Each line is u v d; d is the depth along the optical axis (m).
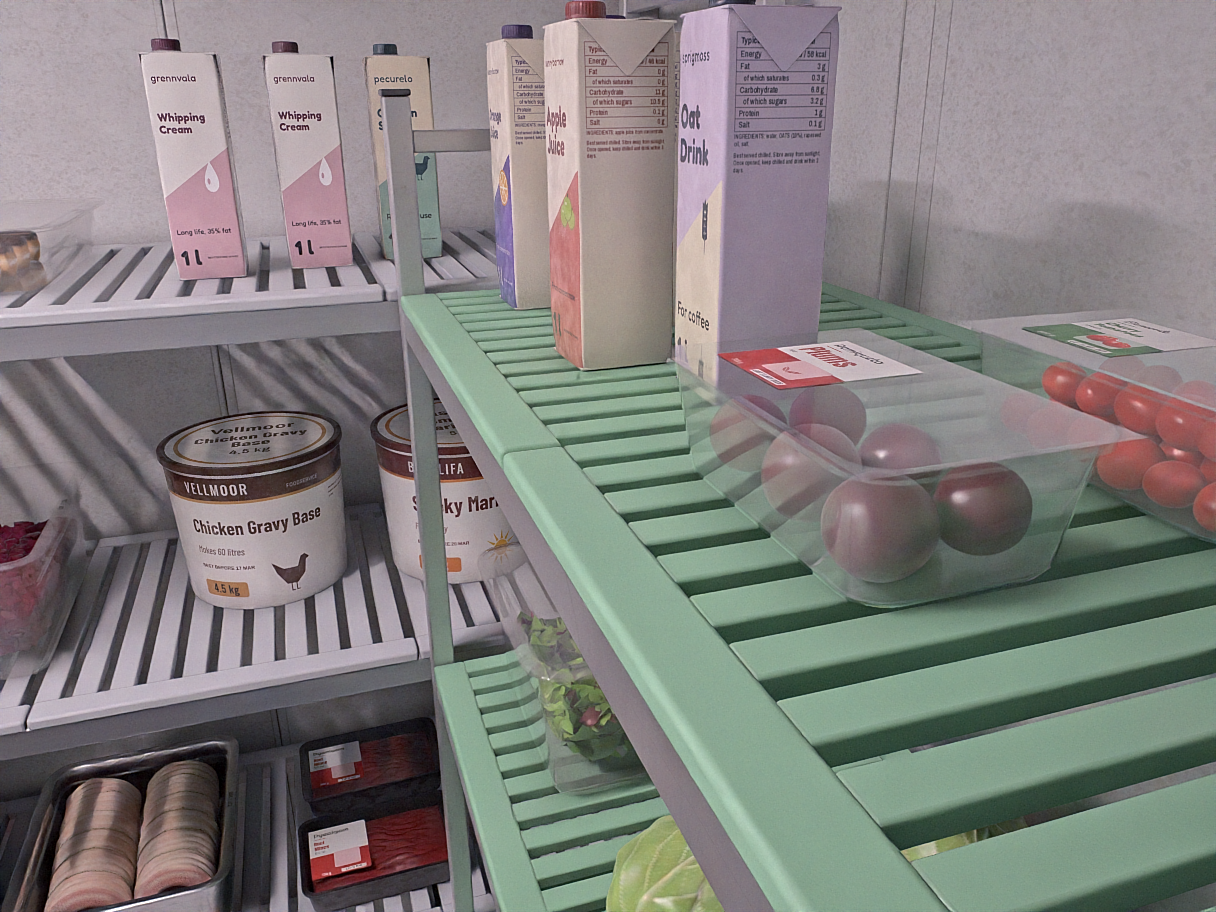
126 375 1.330
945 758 0.269
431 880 1.295
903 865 0.231
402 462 1.186
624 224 0.623
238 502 1.123
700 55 0.530
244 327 0.912
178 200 0.966
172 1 1.198
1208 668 0.324
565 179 0.623
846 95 0.966
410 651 1.090
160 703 1.012
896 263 0.920
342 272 1.036
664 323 0.658
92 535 1.389
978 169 0.795
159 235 1.283
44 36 1.168
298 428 1.239
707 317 0.564
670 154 0.619
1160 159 0.630
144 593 1.224
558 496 0.447
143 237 1.278
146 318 0.881
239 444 1.183
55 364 1.296
